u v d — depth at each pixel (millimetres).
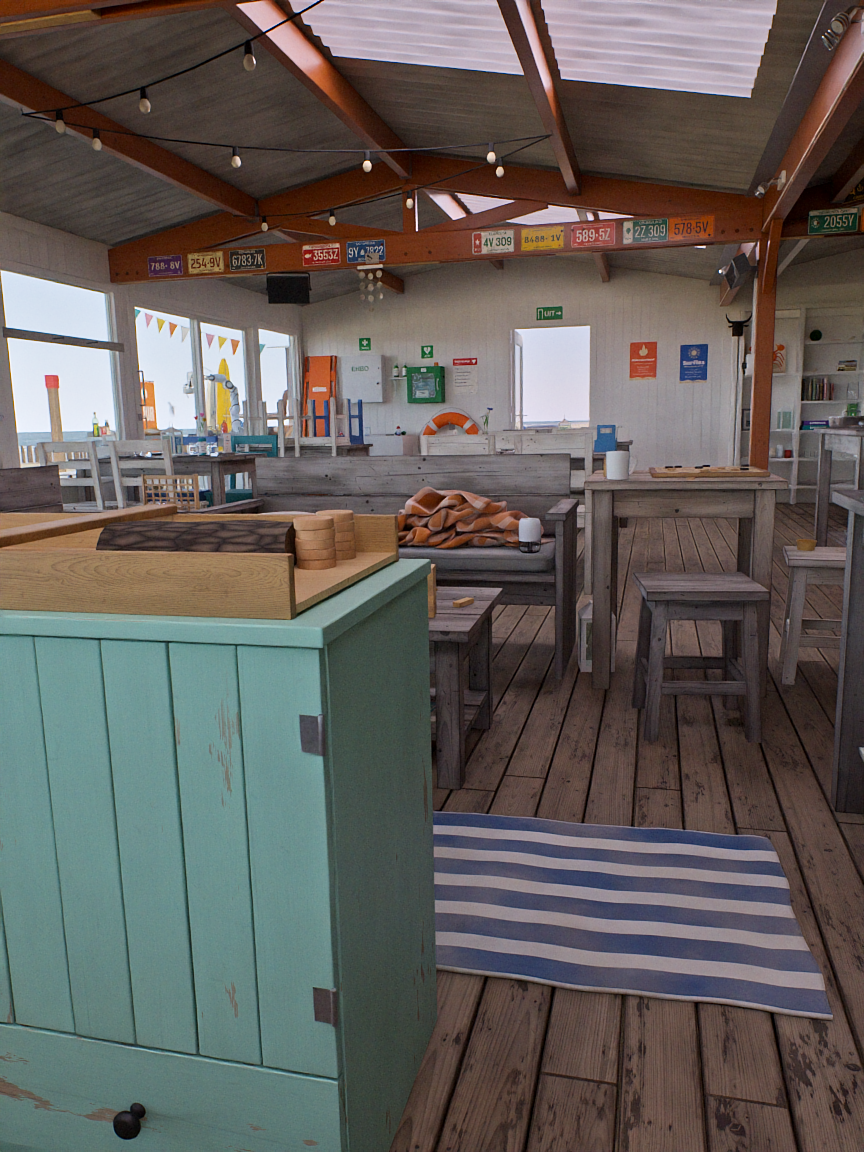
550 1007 1481
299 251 6581
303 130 5609
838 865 1893
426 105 5265
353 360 10580
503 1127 1209
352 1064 1014
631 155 5526
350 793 985
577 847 1984
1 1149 1172
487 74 4553
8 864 1032
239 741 927
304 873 935
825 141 3893
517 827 2082
